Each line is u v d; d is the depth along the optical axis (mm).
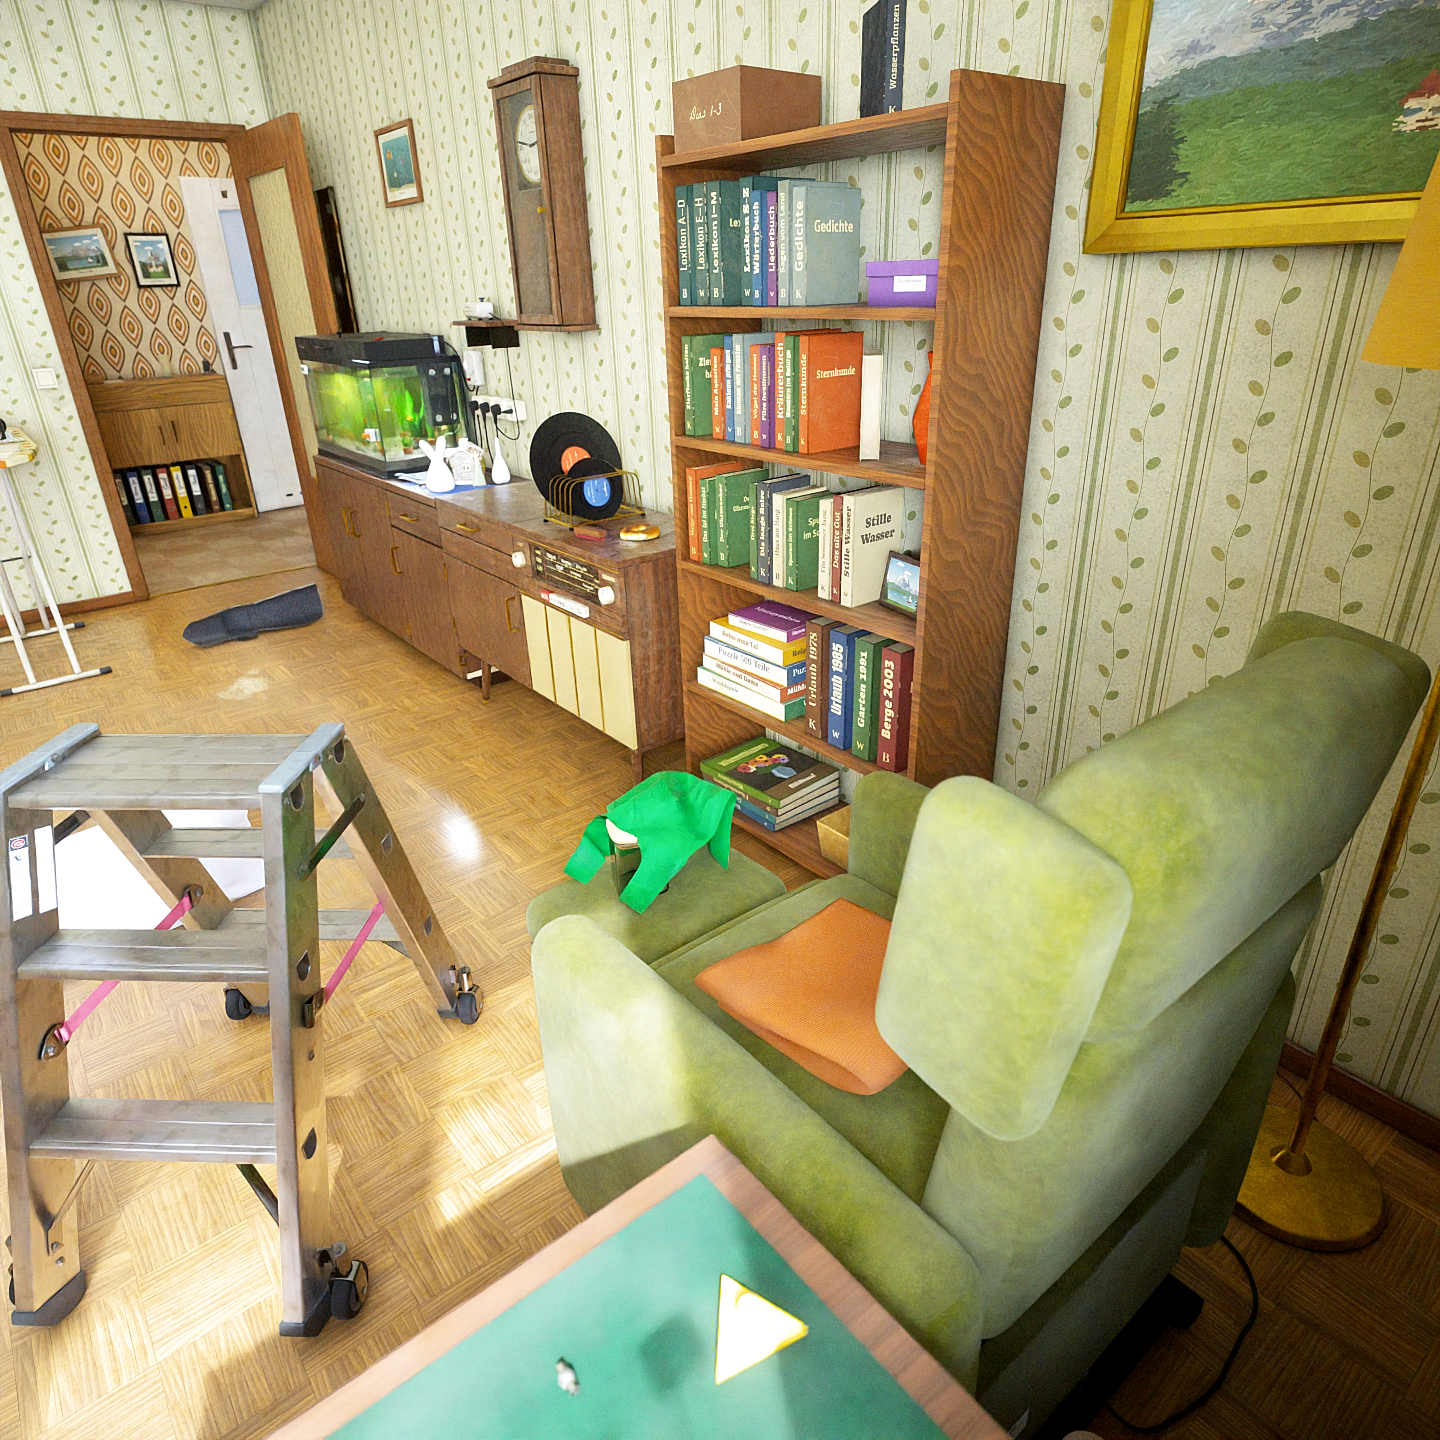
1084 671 1857
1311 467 1443
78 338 5651
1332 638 857
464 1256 1465
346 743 1444
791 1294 661
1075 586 1819
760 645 2252
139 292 5766
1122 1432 1217
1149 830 613
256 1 4060
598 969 1136
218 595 4699
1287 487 1478
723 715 2612
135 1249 1492
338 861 2485
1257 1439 1205
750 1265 681
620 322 2725
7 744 3199
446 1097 1752
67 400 4223
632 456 2874
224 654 3931
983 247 1560
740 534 2264
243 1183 1596
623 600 2365
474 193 3159
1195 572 1629
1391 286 1041
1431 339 969
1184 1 1389
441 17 3006
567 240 2682
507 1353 630
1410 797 1237
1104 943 587
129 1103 1388
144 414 5694
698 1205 727
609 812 1667
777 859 2432
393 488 3427
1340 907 1600
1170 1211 1170
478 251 3250
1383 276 1306
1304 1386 1260
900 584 1924
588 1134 1223
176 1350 1347
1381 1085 1632
